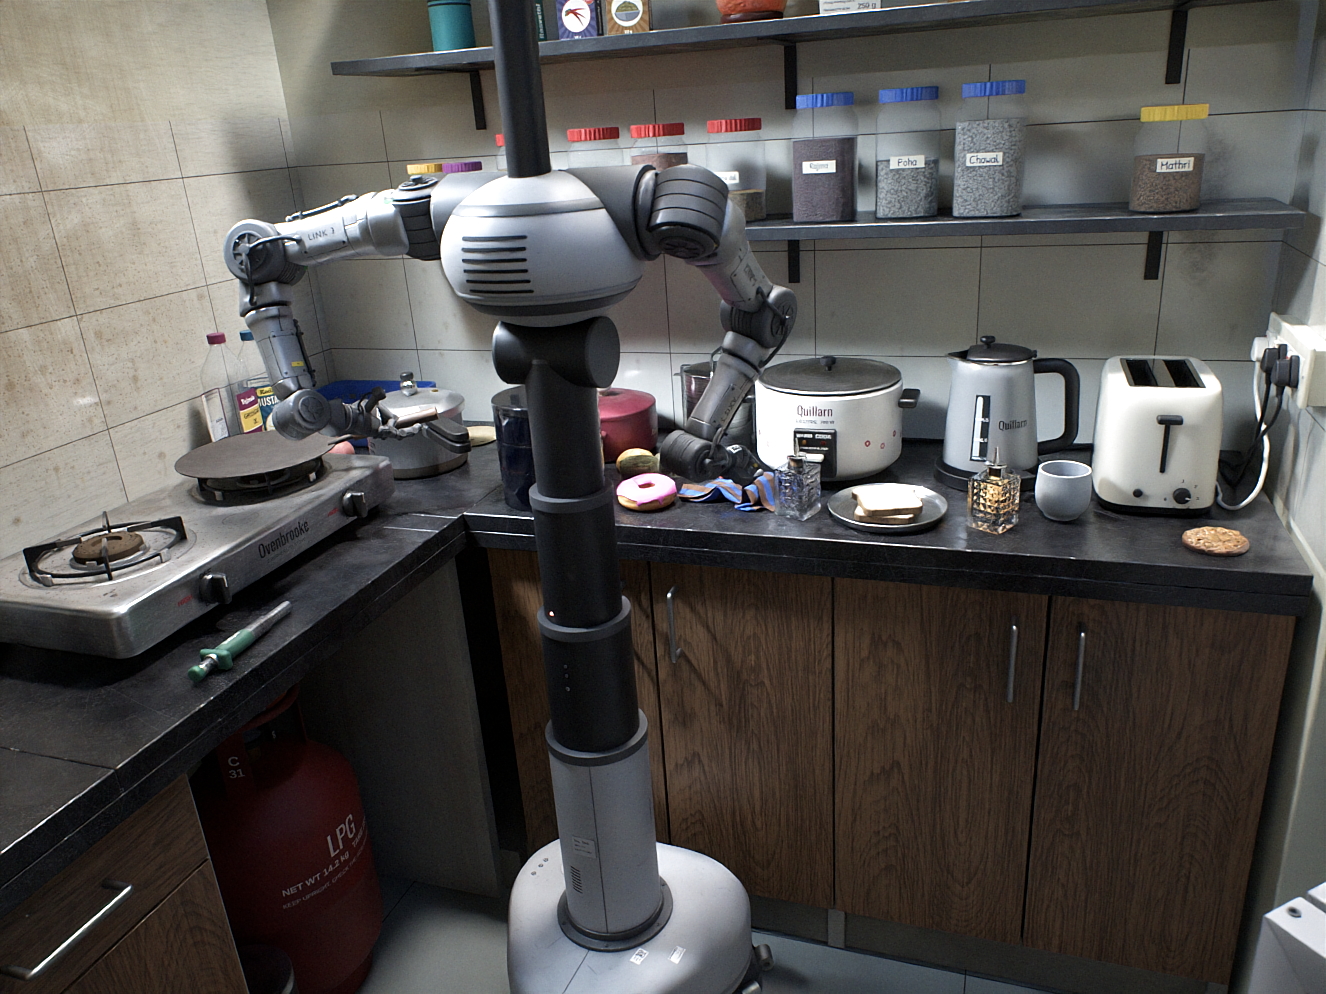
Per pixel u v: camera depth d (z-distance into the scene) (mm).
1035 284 1755
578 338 1214
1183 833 1504
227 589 1318
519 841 2002
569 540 1310
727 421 1372
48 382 1620
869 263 1833
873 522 1529
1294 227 1400
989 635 1489
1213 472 1462
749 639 1626
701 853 1824
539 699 1815
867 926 1795
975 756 1570
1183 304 1691
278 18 2033
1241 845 1481
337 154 2101
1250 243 1628
